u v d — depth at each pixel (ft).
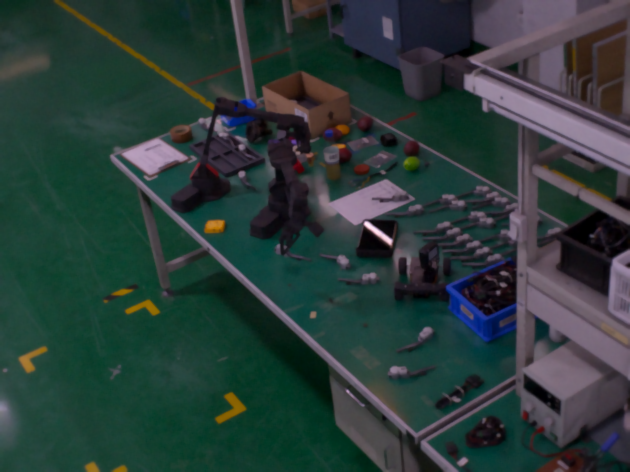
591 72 17.946
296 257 11.354
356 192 13.408
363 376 10.245
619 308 7.930
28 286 17.061
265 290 11.738
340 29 24.823
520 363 9.468
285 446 13.106
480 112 20.681
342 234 12.577
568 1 18.415
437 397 9.849
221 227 12.942
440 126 20.349
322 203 13.277
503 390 9.922
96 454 13.369
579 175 18.088
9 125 22.890
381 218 12.791
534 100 6.731
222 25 26.817
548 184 17.944
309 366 14.434
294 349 14.803
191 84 23.643
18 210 19.394
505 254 11.761
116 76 24.628
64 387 14.648
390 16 21.538
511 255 11.763
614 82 17.382
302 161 14.296
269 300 11.557
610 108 17.856
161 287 16.580
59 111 23.224
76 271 17.292
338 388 11.175
